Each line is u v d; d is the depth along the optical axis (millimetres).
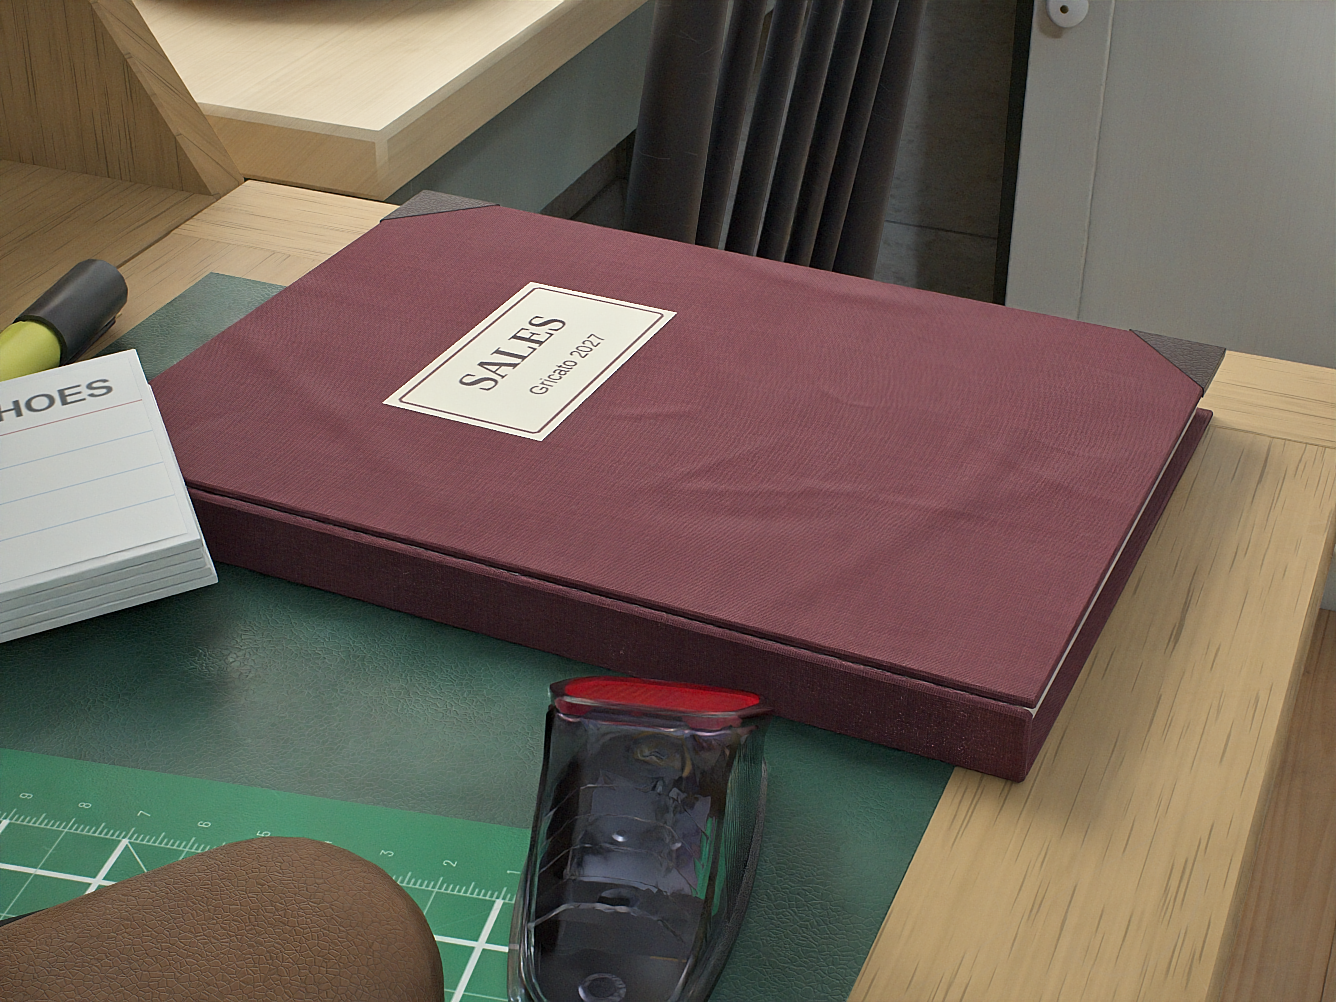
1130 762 456
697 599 471
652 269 618
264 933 346
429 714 466
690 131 834
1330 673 1773
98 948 340
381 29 840
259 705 468
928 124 2146
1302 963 1477
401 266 617
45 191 711
